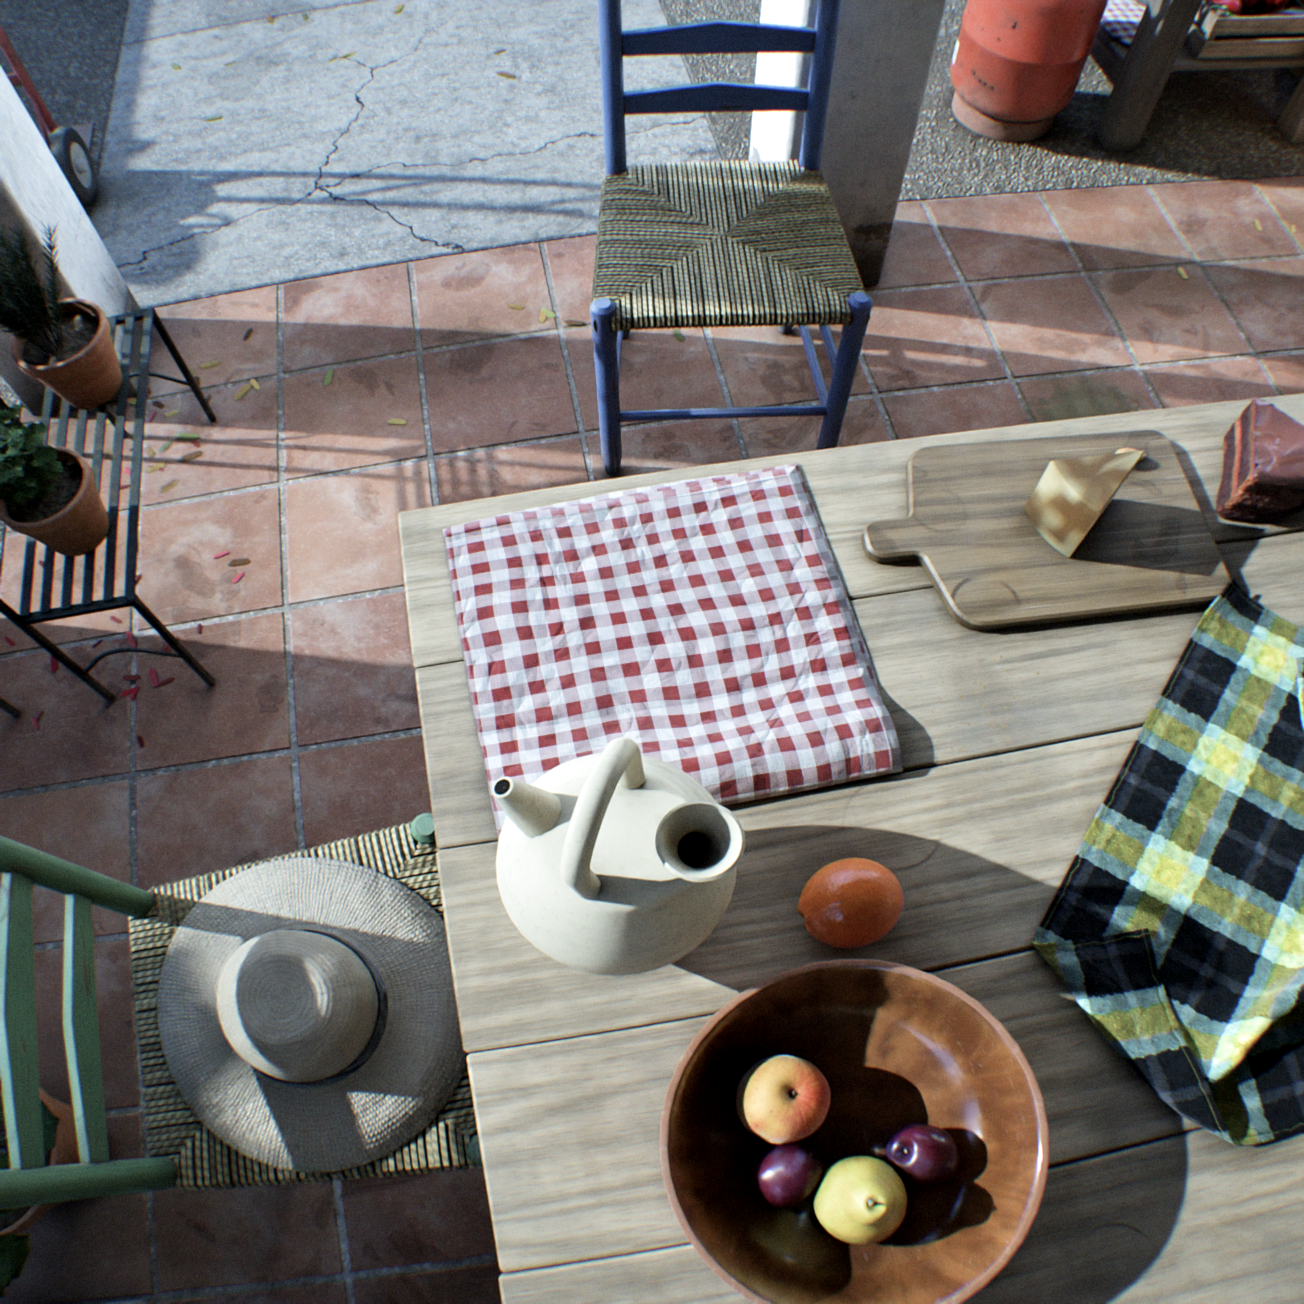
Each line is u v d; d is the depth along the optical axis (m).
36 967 1.608
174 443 2.057
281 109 2.529
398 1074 1.107
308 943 1.089
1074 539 0.992
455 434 2.043
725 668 0.991
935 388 2.076
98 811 1.724
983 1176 0.766
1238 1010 0.835
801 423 2.037
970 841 0.919
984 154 2.393
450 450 2.026
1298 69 2.350
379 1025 1.106
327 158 2.430
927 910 0.893
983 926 0.885
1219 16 2.162
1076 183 2.348
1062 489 0.963
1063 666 0.989
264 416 2.078
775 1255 0.750
